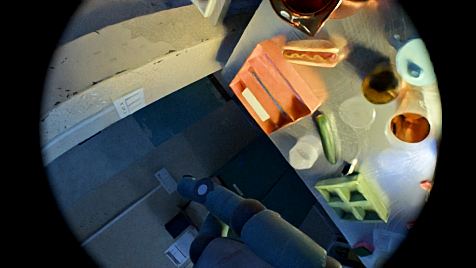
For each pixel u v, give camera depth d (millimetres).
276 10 272
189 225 1575
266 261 66
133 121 1799
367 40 359
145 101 810
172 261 1523
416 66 238
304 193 2017
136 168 1672
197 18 750
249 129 2354
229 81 799
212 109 2224
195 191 114
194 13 753
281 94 589
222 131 2182
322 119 526
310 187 791
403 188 462
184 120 2031
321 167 675
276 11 271
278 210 1815
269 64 588
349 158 560
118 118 761
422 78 239
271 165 1982
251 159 1904
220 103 2301
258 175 1876
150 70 631
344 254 2117
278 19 483
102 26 701
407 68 251
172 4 885
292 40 489
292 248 67
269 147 2050
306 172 756
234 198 101
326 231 2326
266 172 1927
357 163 546
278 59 516
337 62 435
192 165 1905
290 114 576
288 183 1972
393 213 528
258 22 533
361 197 571
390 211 534
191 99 2152
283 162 2061
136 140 1754
